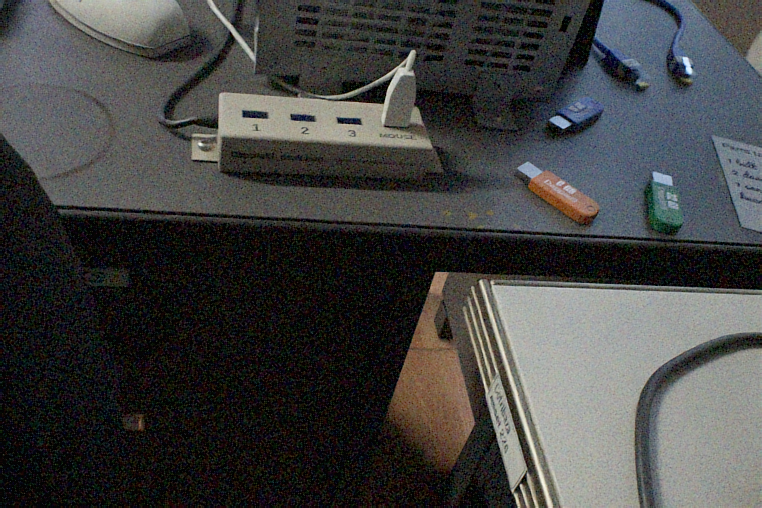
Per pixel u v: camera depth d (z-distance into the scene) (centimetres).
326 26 43.5
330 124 39.7
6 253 21.1
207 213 36.4
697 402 33.5
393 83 39.0
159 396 49.8
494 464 39.8
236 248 37.5
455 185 42.1
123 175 37.3
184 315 43.9
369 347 48.8
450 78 47.2
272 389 50.7
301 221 37.6
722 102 56.6
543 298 36.6
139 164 38.1
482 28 47.0
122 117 40.8
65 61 43.7
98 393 27.2
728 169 49.2
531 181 42.7
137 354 42.0
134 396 49.4
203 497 60.1
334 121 40.0
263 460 57.2
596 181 45.2
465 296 120.9
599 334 35.5
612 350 34.8
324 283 43.8
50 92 41.2
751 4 123.2
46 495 26.3
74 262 24.7
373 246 38.7
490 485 40.2
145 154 38.8
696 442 31.8
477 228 39.6
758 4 121.5
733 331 37.5
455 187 41.9
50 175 36.2
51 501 26.6
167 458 55.2
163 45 45.7
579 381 33.0
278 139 38.0
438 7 43.6
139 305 43.1
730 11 128.2
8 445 23.9
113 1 44.6
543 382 32.6
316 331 46.9
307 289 44.0
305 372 49.8
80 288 25.0
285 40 43.8
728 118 54.8
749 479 30.8
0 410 23.1
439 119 46.9
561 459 29.8
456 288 125.5
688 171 48.1
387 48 45.1
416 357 129.2
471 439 43.7
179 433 53.1
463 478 44.7
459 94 49.8
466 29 44.9
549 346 34.2
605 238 41.5
